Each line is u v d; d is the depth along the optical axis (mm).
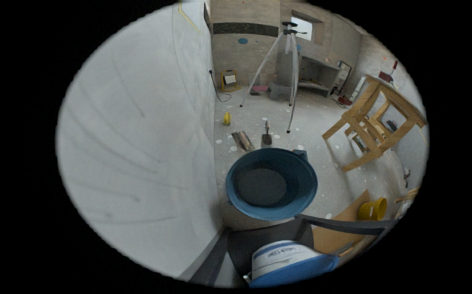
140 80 75
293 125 809
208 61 651
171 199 122
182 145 229
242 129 766
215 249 109
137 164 82
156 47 61
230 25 438
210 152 532
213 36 614
